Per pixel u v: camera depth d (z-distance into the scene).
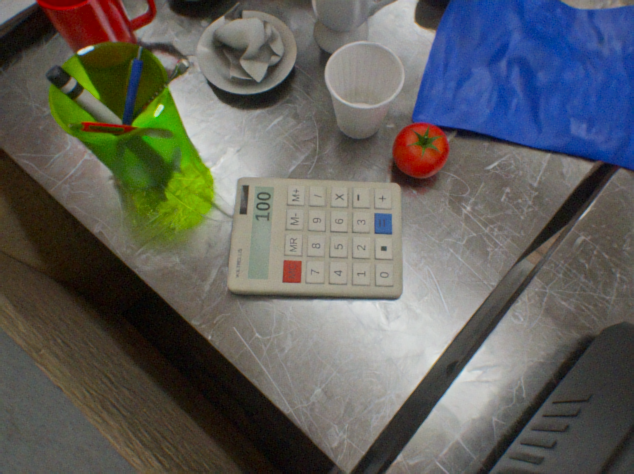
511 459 0.415
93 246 1.016
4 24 0.593
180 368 1.264
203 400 1.168
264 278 0.494
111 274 1.140
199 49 0.589
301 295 0.503
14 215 0.798
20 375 0.451
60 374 0.551
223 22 0.604
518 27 0.593
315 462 1.190
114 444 0.501
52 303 0.809
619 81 0.564
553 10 0.618
